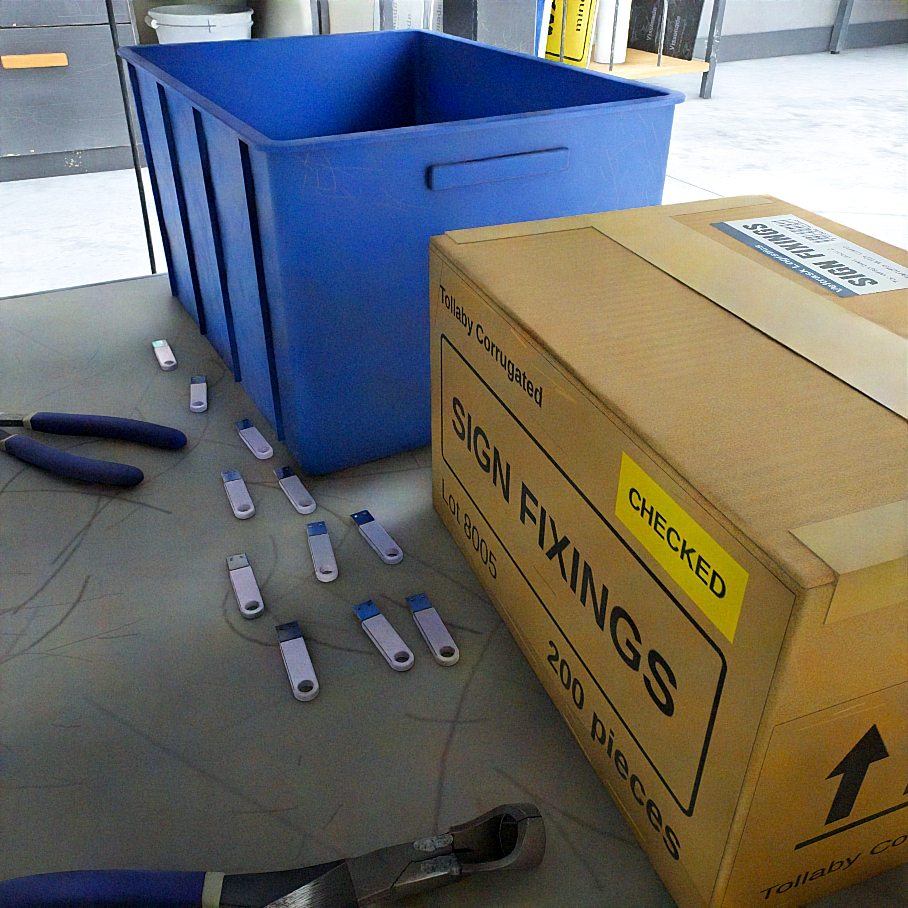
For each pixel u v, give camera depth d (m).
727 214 0.490
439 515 0.545
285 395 0.571
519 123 0.520
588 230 0.468
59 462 0.576
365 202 0.503
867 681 0.264
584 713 0.385
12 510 0.554
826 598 0.233
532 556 0.407
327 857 0.354
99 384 0.697
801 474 0.269
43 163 2.061
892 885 0.346
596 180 0.576
